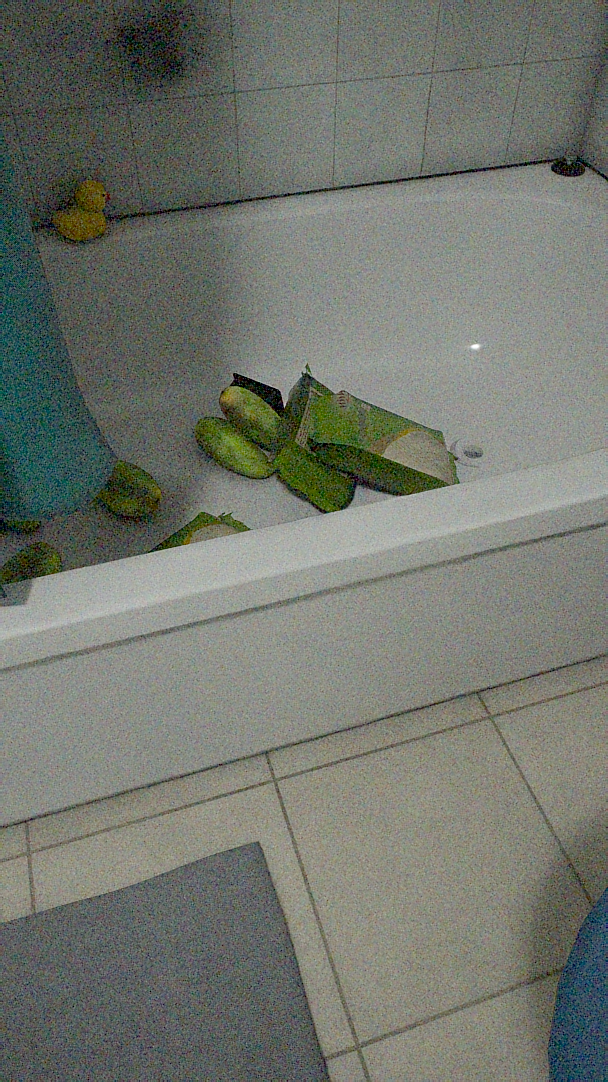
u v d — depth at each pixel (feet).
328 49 3.622
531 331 4.388
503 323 4.458
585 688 3.587
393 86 3.829
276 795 3.228
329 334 4.402
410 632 2.852
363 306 4.366
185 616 2.327
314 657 2.773
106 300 3.927
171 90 3.542
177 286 3.993
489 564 2.697
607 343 3.987
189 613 2.323
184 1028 2.643
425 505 2.515
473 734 3.424
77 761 2.778
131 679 2.532
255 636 2.575
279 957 2.782
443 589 2.719
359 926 2.885
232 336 4.247
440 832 3.127
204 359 4.267
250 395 3.844
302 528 2.442
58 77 3.373
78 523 3.713
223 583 2.291
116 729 2.711
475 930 2.878
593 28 3.928
